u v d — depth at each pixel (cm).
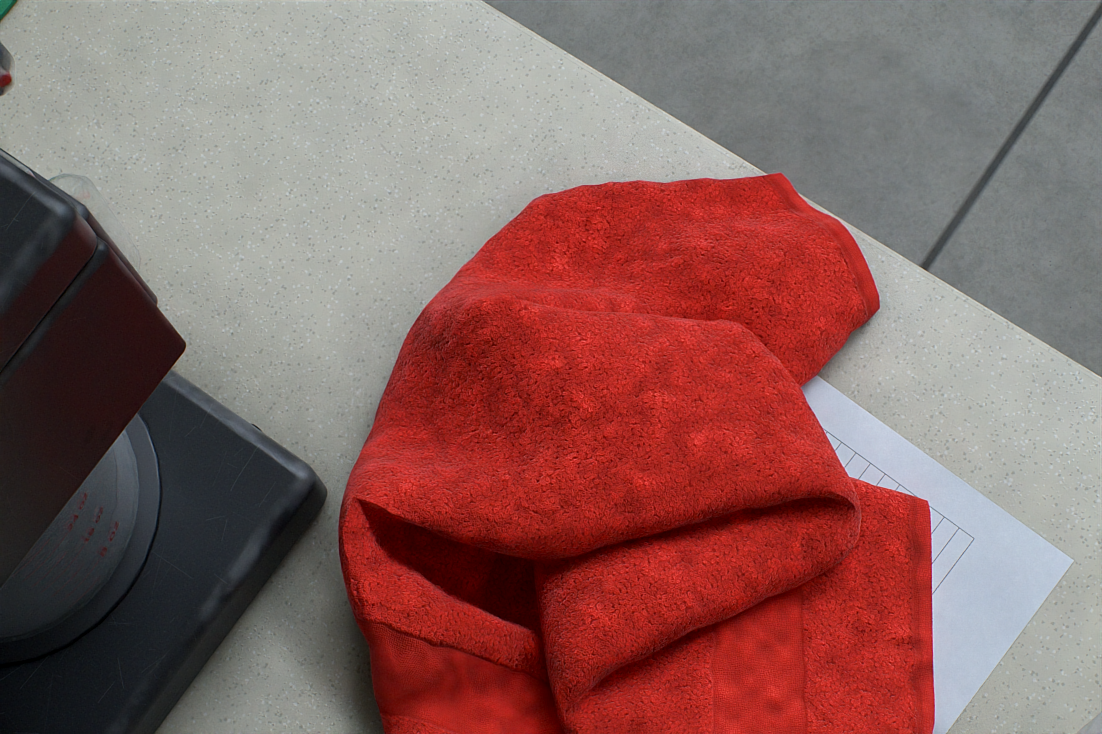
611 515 75.3
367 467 78.2
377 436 80.2
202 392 80.8
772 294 80.7
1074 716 77.1
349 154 87.1
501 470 76.7
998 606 78.6
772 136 183.2
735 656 76.5
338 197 86.5
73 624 77.6
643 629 75.0
